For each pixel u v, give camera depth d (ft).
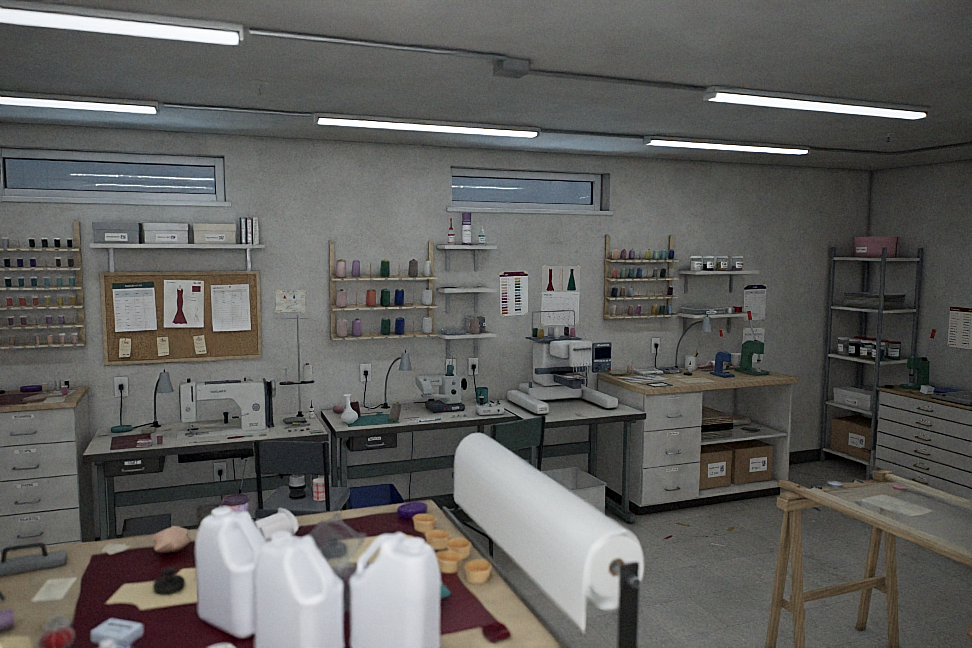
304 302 14.760
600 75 8.975
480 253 16.018
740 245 18.509
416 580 4.930
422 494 16.083
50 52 8.021
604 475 17.149
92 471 13.673
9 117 12.171
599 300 17.202
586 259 16.971
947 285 17.911
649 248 17.554
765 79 9.146
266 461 11.709
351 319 15.141
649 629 11.217
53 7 6.384
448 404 15.006
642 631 11.157
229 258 14.171
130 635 5.357
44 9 6.361
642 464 15.638
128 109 10.610
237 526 5.532
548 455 16.577
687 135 13.778
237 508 7.270
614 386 16.598
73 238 13.188
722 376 16.825
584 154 16.689
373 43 7.485
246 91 10.014
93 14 6.497
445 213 15.643
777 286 19.063
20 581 6.346
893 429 17.769
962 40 7.386
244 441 12.624
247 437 12.857
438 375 15.132
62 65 8.604
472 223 15.884
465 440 7.882
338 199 14.806
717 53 7.928
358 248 15.049
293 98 10.477
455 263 15.834
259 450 11.676
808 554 13.984
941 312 18.080
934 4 6.299
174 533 6.943
